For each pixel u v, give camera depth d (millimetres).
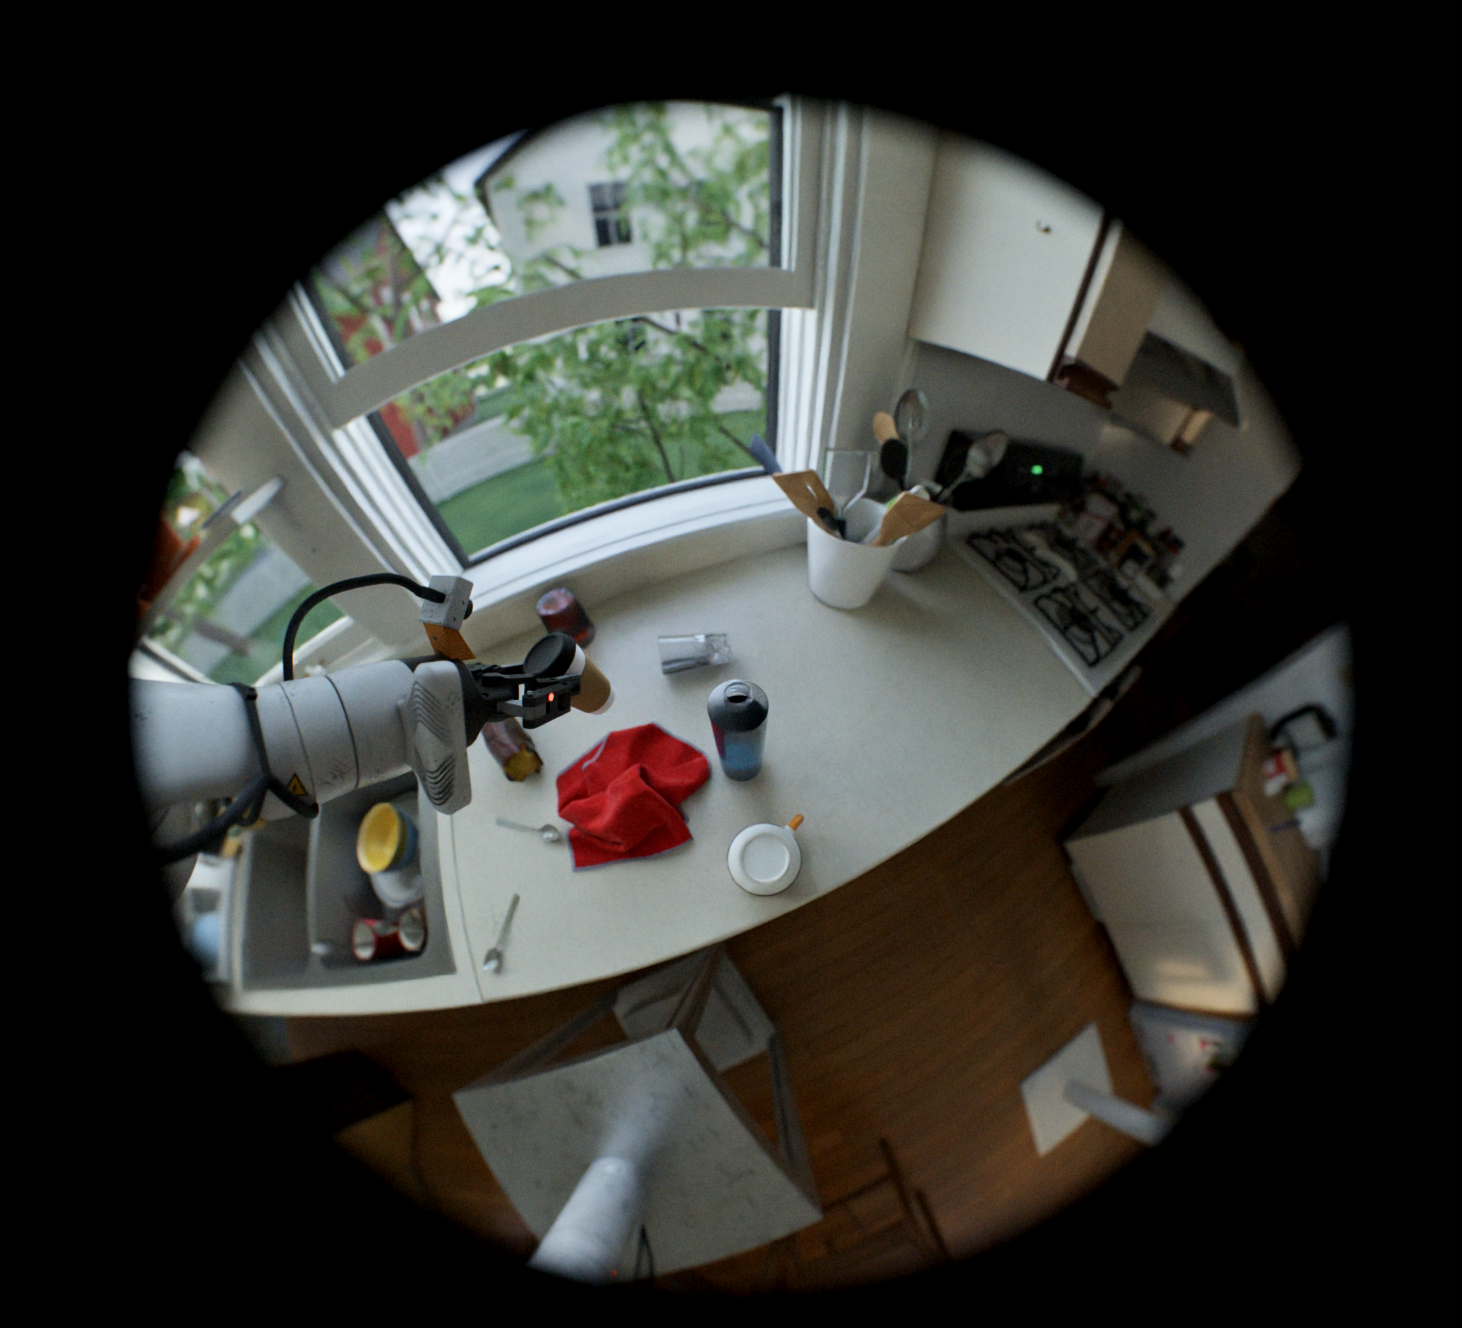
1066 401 564
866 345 387
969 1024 823
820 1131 654
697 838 427
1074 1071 588
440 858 393
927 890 1126
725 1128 256
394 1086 535
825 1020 900
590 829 396
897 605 640
